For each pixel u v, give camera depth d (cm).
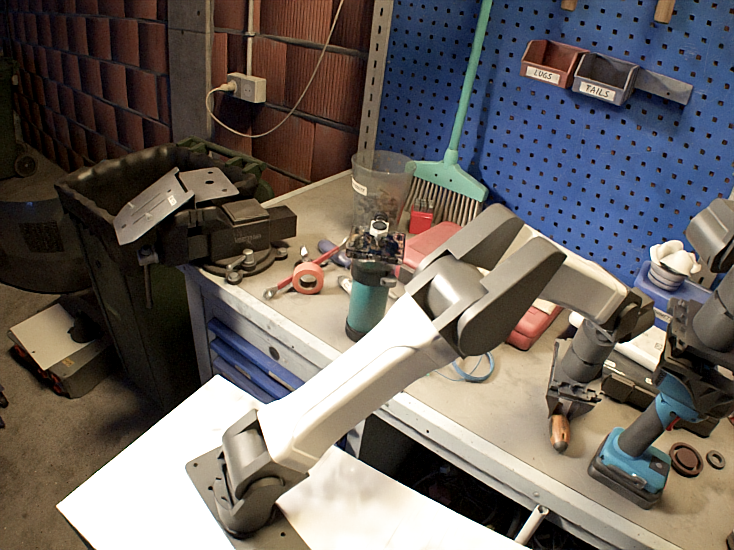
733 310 39.2
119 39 212.7
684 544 53.0
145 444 56.7
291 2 141.3
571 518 59.8
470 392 75.7
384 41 121.9
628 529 55.4
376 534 50.9
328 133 155.3
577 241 113.4
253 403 65.3
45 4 256.2
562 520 63.9
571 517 59.8
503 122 112.9
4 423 143.1
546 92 103.0
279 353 92.8
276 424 43.0
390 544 49.9
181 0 169.7
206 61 175.4
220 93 180.6
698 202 94.6
